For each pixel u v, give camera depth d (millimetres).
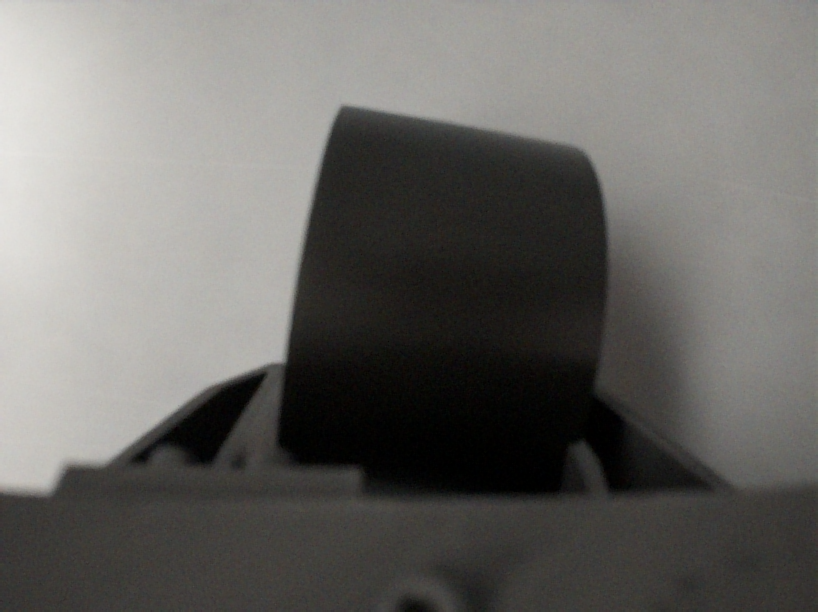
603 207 78
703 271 141
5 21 129
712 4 141
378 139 80
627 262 140
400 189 75
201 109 133
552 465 75
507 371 72
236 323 134
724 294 141
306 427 73
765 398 142
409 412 72
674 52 140
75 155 131
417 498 80
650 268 140
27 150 130
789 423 143
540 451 74
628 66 139
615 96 139
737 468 142
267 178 134
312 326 70
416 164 77
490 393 72
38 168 130
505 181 78
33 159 130
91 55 131
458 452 75
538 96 138
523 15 137
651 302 140
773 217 142
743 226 141
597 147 139
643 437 87
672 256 140
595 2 139
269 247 134
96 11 131
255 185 134
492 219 74
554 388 72
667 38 140
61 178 131
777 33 142
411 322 71
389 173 76
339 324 70
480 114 137
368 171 75
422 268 71
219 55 133
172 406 133
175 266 133
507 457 75
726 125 141
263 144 134
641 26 139
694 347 141
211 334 133
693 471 81
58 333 131
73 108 131
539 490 78
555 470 76
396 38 135
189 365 133
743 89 141
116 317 132
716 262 141
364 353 70
